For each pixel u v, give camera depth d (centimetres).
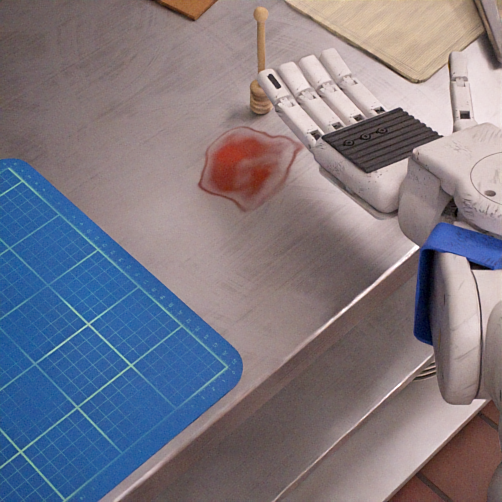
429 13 101.4
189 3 102.2
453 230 65.3
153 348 79.0
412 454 155.7
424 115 93.8
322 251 84.7
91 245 84.9
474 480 171.5
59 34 100.4
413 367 124.0
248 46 99.3
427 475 172.1
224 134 92.5
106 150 91.4
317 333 80.2
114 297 81.8
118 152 91.2
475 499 169.5
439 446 156.6
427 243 64.3
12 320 80.6
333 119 81.8
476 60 98.0
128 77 96.8
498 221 63.7
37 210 87.1
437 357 65.3
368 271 83.5
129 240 85.4
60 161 90.7
